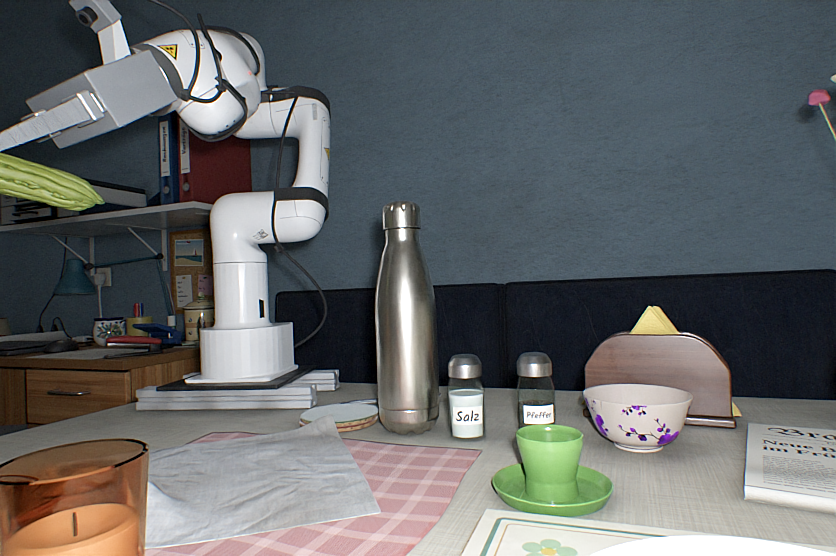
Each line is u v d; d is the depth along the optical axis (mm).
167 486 440
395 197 1729
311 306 1714
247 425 642
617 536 319
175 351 1551
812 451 448
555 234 1534
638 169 1450
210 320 1735
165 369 1491
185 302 2063
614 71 1474
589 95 1499
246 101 681
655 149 1434
